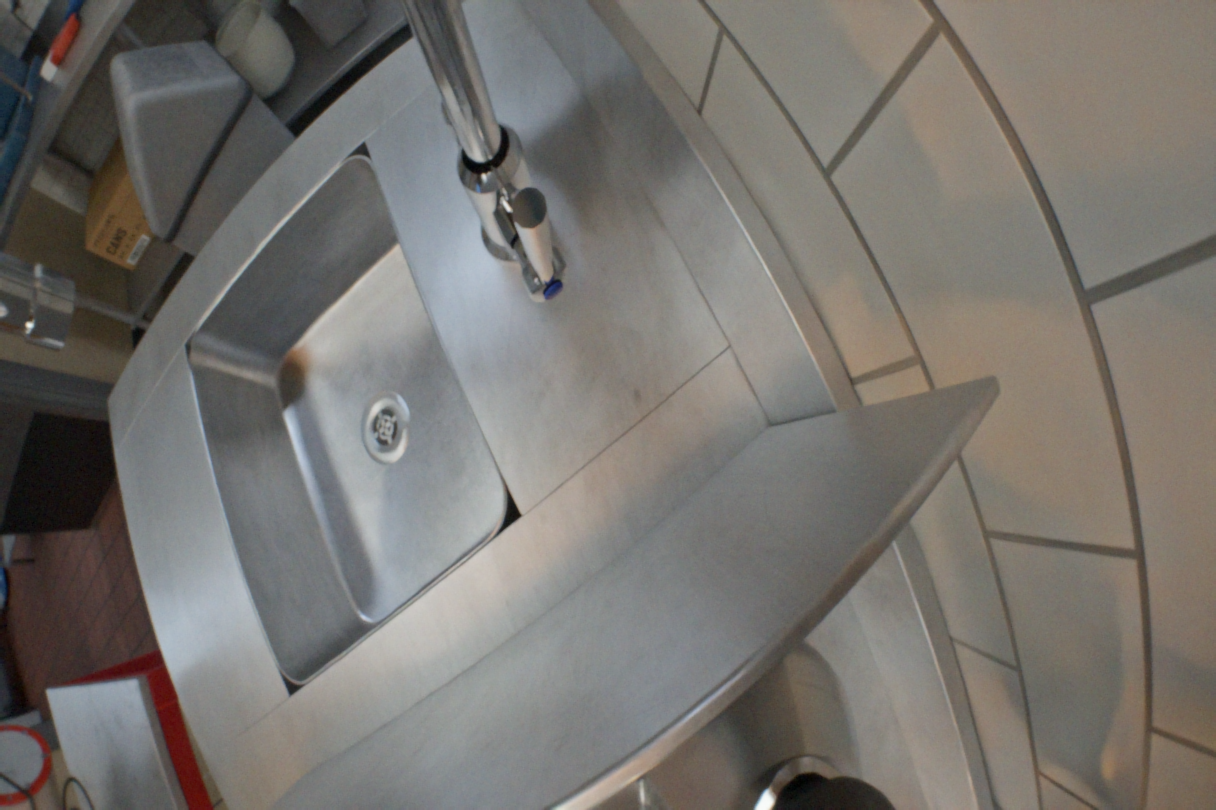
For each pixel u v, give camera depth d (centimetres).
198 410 27.3
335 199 31.6
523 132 29.6
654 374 28.0
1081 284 6.5
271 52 91.7
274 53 92.9
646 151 25.2
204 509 26.4
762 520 14.6
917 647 19.2
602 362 28.0
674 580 15.9
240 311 31.3
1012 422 10.4
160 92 43.6
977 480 13.0
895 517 8.5
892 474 9.9
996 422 11.2
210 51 59.0
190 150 56.0
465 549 39.8
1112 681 7.3
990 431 11.6
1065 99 5.0
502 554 26.8
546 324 28.2
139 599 108.0
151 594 25.3
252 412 35.1
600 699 11.3
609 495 27.2
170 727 24.1
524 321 28.2
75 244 80.1
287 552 32.6
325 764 23.9
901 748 25.5
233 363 33.8
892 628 21.6
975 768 16.9
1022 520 11.0
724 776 10.5
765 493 16.9
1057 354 7.9
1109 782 7.1
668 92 20.3
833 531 10.1
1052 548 9.8
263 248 28.8
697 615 12.0
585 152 29.5
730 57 15.9
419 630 26.1
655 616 14.1
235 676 25.1
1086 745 8.6
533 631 23.9
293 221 29.6
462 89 15.4
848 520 10.0
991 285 9.5
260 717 24.8
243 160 70.4
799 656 13.4
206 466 26.7
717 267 24.3
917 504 8.6
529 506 27.1
